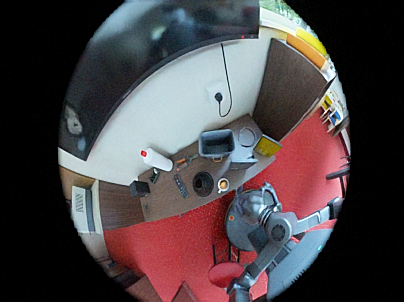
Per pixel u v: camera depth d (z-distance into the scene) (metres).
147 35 0.099
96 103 0.123
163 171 0.669
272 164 0.975
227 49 0.254
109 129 0.271
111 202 0.491
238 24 0.130
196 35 0.144
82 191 0.263
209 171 0.597
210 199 0.535
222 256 0.722
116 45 0.071
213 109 0.515
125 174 0.613
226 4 0.080
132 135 0.382
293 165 0.875
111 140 0.316
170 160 0.662
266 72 0.367
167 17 0.085
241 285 0.144
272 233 0.150
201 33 0.143
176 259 0.777
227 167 0.580
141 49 0.117
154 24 0.086
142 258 0.786
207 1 0.072
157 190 0.626
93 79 0.078
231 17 0.113
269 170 0.963
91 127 0.148
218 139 0.577
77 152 0.132
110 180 0.553
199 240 0.858
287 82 0.268
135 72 0.151
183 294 0.378
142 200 0.621
